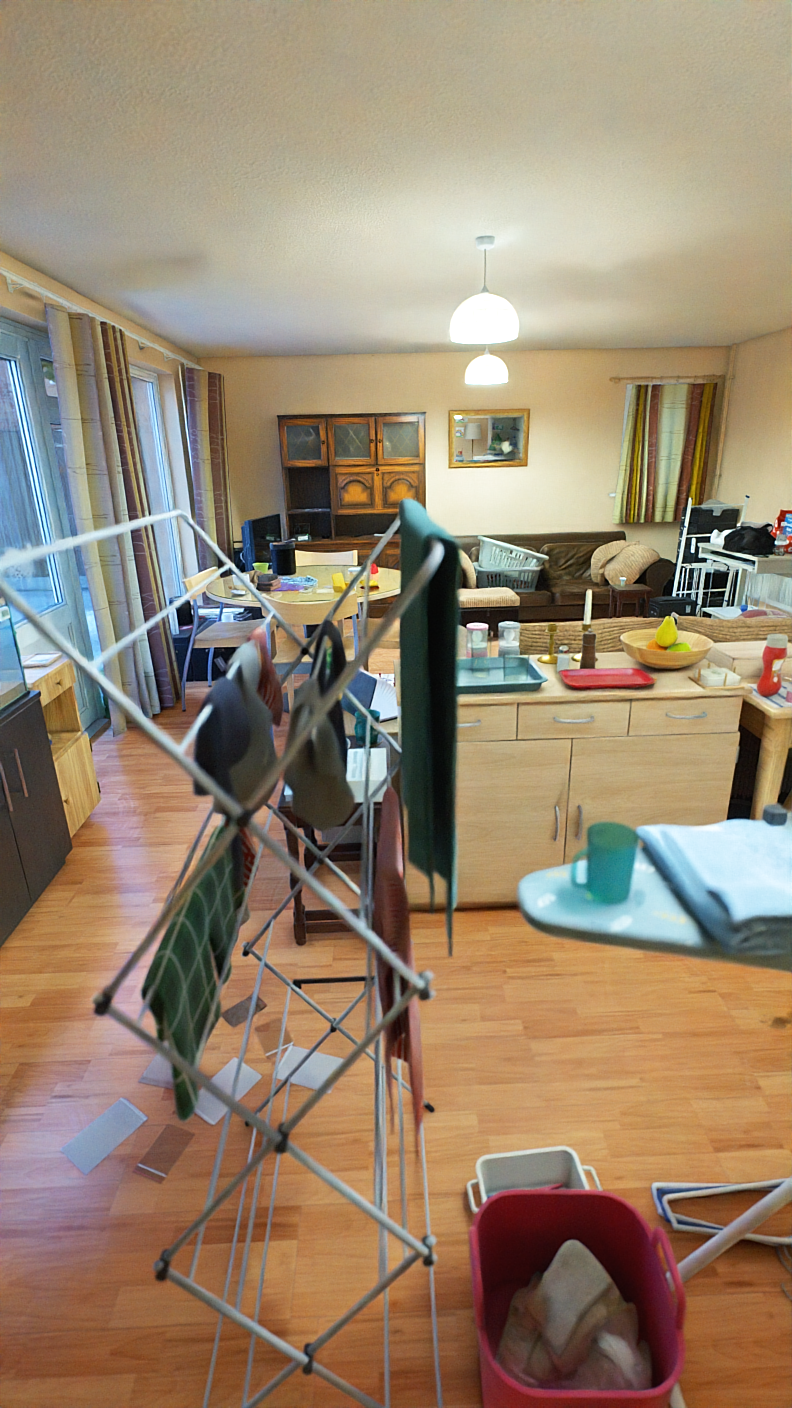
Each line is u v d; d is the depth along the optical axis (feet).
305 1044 5.738
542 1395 3.001
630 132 6.298
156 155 6.524
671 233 9.299
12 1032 5.934
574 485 21.066
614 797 6.773
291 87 5.385
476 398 20.113
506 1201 3.831
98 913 7.470
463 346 18.707
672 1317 3.277
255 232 8.822
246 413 20.037
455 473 20.822
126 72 5.120
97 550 11.400
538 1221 3.885
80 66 5.027
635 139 6.444
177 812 9.570
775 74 5.375
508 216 8.464
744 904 2.427
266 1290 4.049
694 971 6.428
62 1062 5.625
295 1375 3.671
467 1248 4.237
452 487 20.961
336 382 19.835
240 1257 4.220
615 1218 3.816
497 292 12.479
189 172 6.929
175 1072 2.559
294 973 6.530
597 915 2.688
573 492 21.137
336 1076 2.455
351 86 5.393
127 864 8.365
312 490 20.761
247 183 7.244
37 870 7.504
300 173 7.023
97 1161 4.821
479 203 7.997
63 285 11.181
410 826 2.660
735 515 19.476
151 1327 3.890
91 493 11.279
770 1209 3.630
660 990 6.213
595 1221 3.871
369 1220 4.406
